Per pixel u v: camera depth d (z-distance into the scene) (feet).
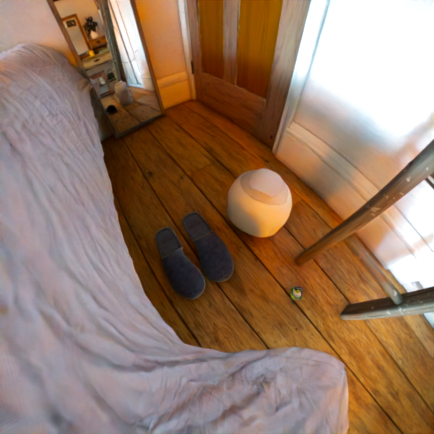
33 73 0.590
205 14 1.710
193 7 1.696
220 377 0.464
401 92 0.813
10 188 0.249
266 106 2.202
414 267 1.397
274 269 1.860
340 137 1.586
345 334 1.475
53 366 0.170
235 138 2.851
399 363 1.204
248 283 1.798
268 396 0.363
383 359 1.268
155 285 1.785
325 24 0.898
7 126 0.310
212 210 2.200
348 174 1.712
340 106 1.362
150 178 2.463
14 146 0.321
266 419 0.291
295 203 2.245
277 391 0.384
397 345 1.313
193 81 3.163
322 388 0.401
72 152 0.680
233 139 2.850
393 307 0.956
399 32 0.553
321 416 0.306
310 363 0.526
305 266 1.862
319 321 1.573
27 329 0.166
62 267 0.329
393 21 0.532
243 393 0.381
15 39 0.899
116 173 2.545
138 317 0.593
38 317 0.200
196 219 2.084
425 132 0.817
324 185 2.113
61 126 0.642
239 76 2.219
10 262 0.199
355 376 1.261
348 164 1.667
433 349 1.179
